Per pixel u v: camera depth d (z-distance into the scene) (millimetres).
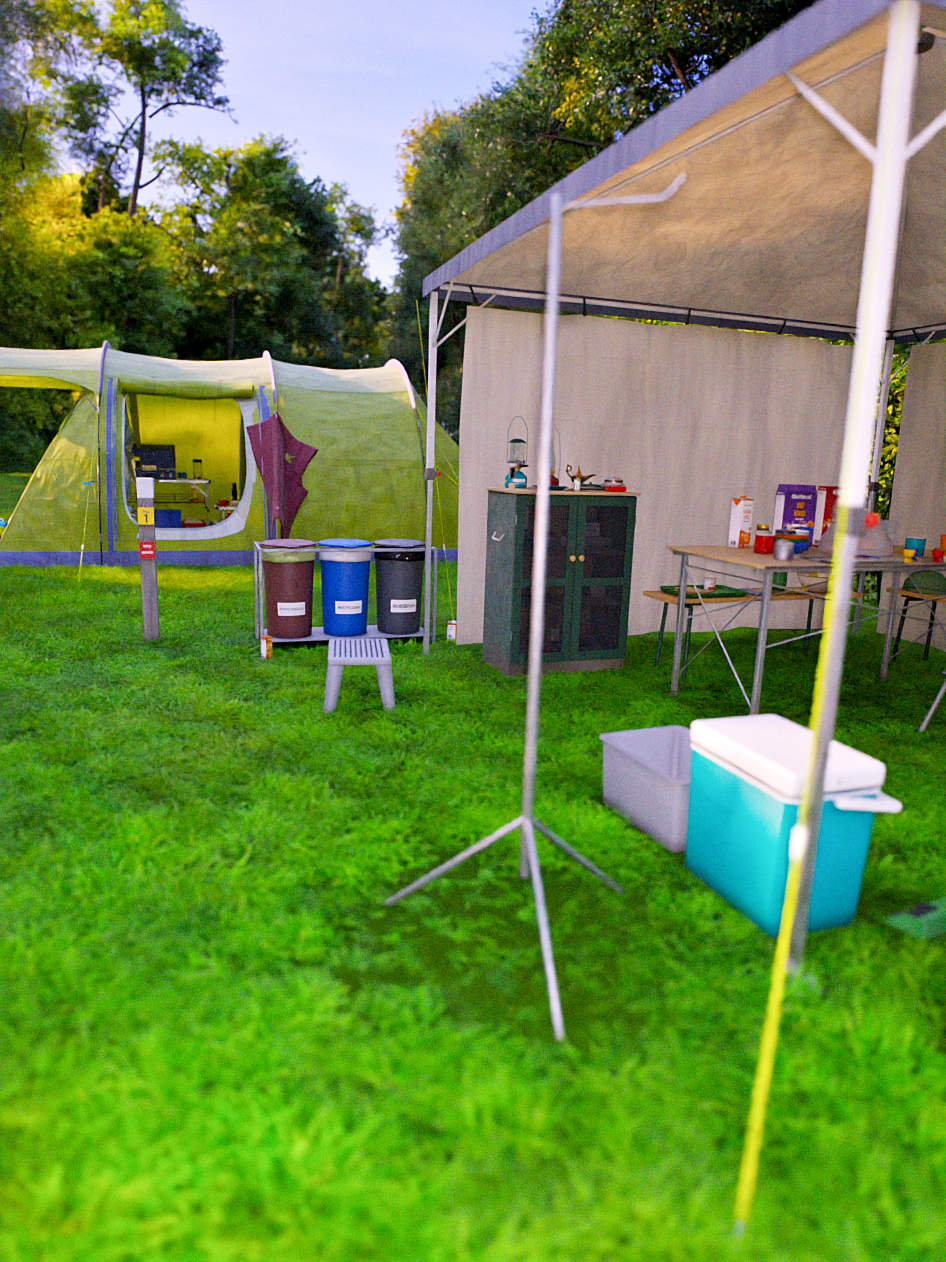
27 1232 1086
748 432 4760
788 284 4449
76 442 7242
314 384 8290
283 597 4470
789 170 3637
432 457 4203
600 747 3080
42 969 1665
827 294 4579
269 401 7881
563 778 2781
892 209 1423
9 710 3265
